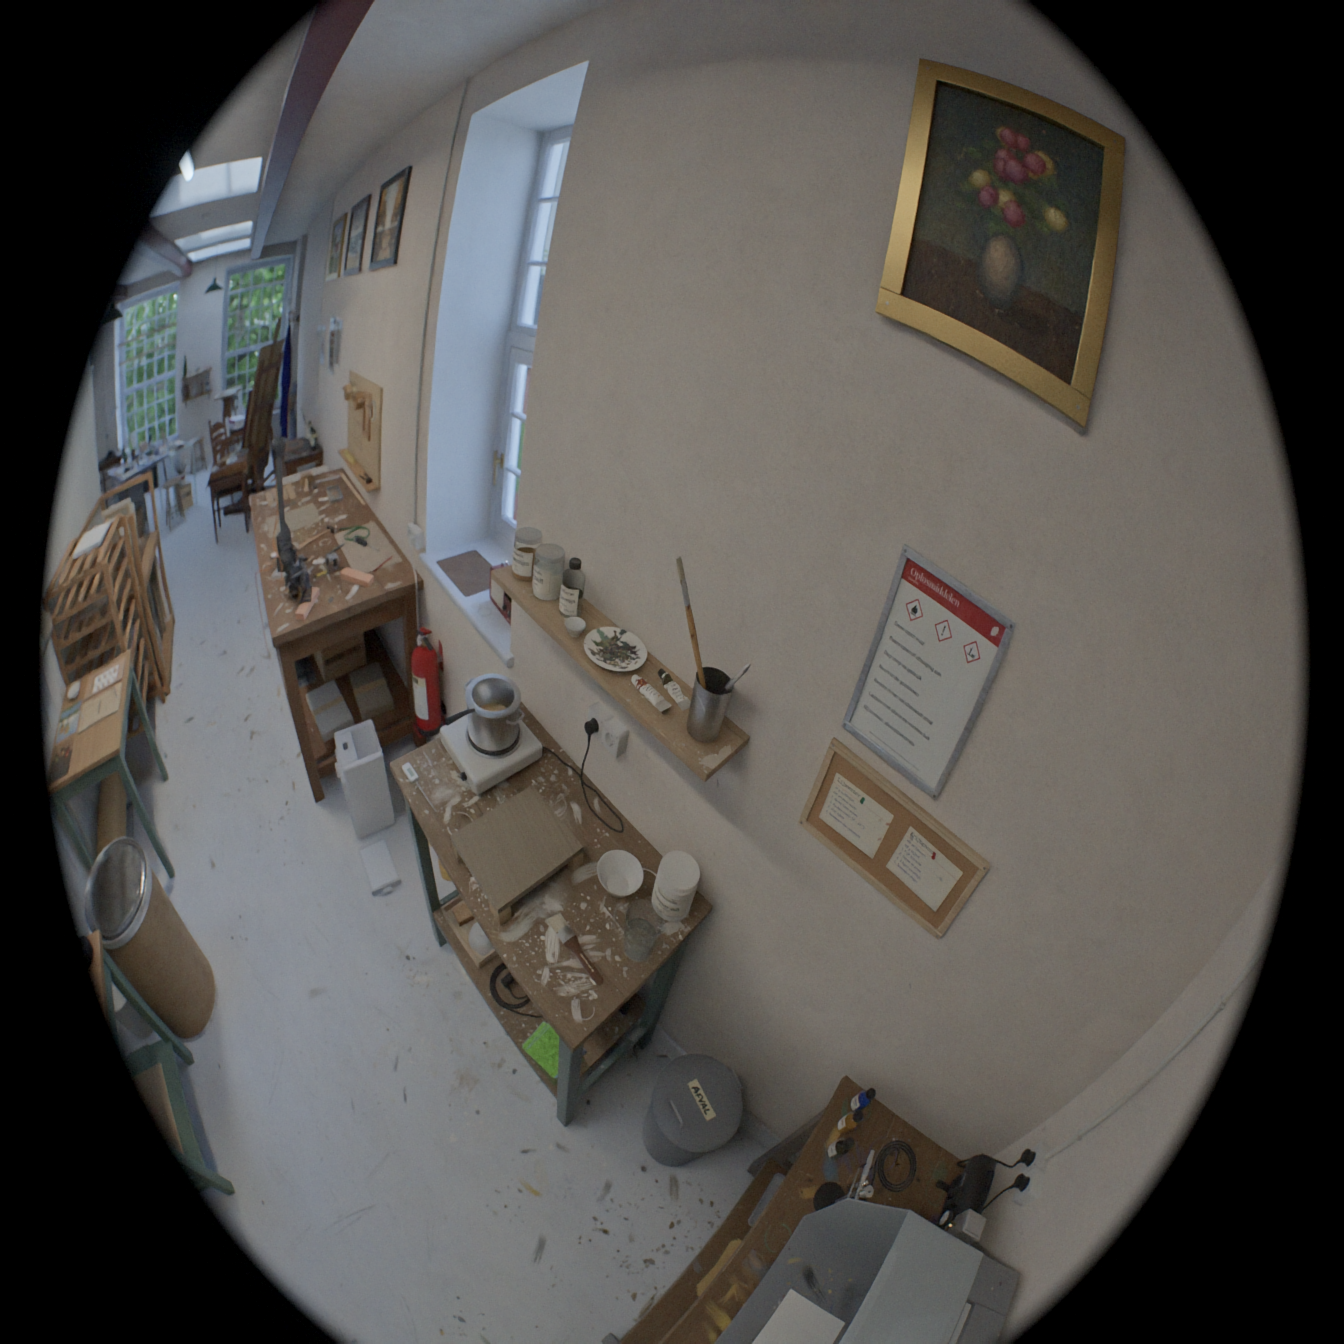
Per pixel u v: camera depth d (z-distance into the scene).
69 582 0.888
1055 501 0.602
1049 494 0.606
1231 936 0.377
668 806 1.396
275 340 3.614
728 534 1.055
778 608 1.019
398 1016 1.565
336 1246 0.761
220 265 3.658
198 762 1.904
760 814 1.180
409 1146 1.198
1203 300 0.286
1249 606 0.348
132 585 1.592
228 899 1.509
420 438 1.977
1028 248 0.492
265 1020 1.246
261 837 1.831
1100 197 0.355
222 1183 0.609
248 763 2.088
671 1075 1.362
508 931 1.154
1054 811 0.697
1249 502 0.316
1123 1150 0.392
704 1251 1.029
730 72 0.703
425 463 1.982
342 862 1.962
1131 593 0.532
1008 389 0.608
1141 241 0.341
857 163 0.638
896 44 0.477
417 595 2.352
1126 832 0.588
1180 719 0.487
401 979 1.687
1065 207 0.415
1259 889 0.333
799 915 1.170
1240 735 0.384
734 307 0.899
